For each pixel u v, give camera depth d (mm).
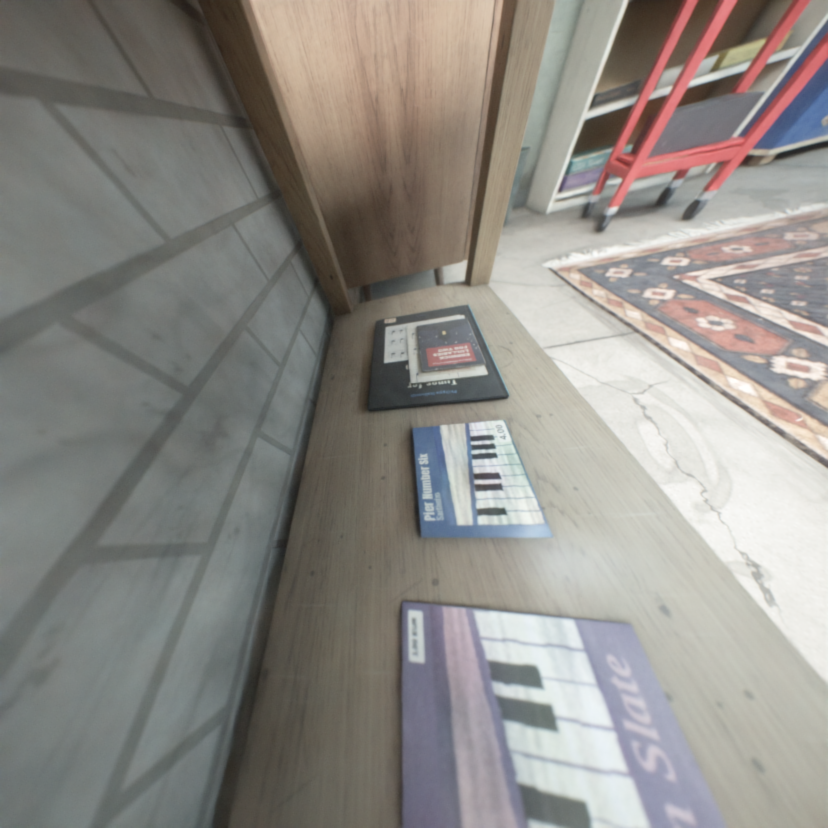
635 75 1039
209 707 148
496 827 115
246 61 245
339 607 186
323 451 290
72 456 106
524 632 155
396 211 519
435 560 193
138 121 160
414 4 318
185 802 128
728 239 747
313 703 156
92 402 115
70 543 102
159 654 127
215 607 162
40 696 88
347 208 510
